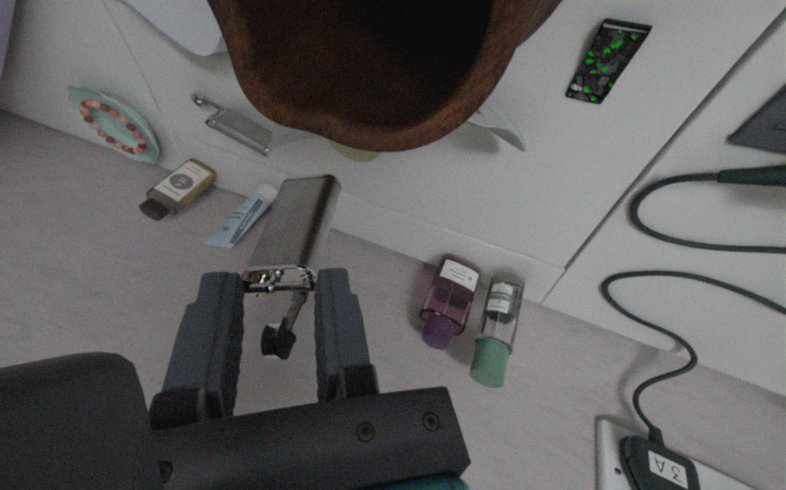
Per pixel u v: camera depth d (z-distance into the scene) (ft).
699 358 1.447
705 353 1.418
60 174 1.873
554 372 1.462
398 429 0.330
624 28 0.805
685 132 0.927
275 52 0.528
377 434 0.325
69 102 1.644
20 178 1.838
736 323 1.275
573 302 1.475
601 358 1.516
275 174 1.590
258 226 1.778
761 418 1.448
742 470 1.341
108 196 1.816
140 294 1.528
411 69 0.637
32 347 1.393
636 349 1.554
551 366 1.475
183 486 0.282
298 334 1.466
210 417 0.371
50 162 1.913
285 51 0.544
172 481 0.283
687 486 1.190
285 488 0.289
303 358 1.412
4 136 1.987
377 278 1.651
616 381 1.467
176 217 1.773
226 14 0.457
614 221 1.154
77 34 1.442
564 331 1.571
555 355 1.504
